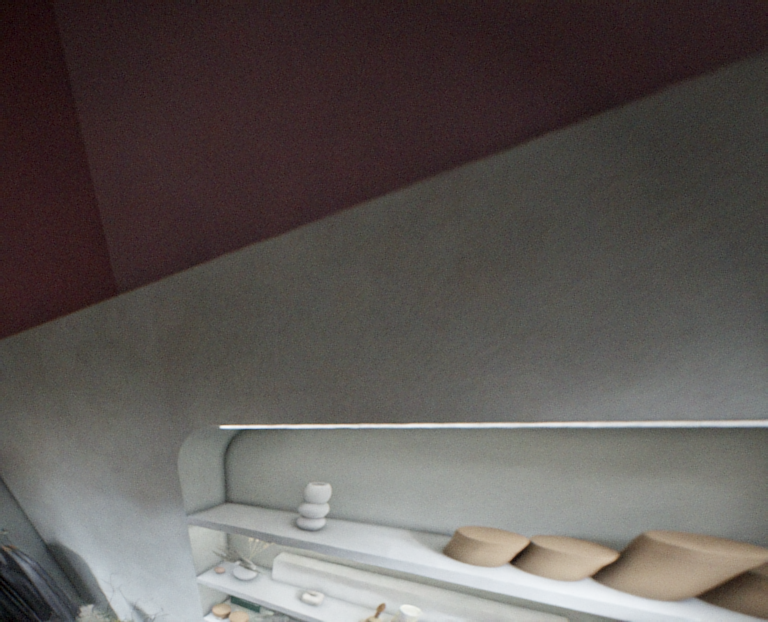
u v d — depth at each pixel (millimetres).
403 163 400
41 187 685
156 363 702
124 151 553
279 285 483
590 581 582
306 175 453
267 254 466
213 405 692
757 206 264
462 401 453
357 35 360
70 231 714
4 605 1647
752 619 467
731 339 309
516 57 320
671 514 568
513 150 307
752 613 470
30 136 630
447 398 460
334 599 1106
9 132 647
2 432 1397
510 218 333
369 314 447
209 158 498
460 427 655
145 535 1286
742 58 270
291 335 518
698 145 261
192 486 992
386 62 361
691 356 327
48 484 1496
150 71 471
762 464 479
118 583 1903
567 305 349
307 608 1055
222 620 1499
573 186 302
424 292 403
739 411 333
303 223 487
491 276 365
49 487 1514
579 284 336
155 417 814
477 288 377
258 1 381
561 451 594
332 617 1004
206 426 749
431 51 343
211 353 616
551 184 308
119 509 1262
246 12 391
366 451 794
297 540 820
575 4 291
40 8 499
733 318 302
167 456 889
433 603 890
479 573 619
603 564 541
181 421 774
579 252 324
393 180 413
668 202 283
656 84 294
